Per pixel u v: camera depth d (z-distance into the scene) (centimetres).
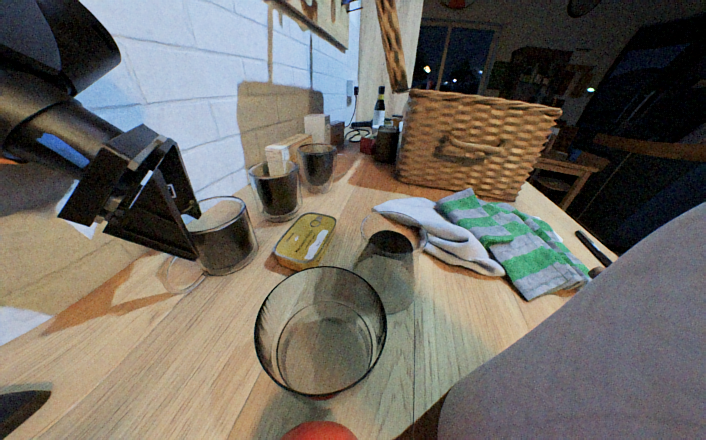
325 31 64.7
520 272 22.6
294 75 55.3
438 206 36.4
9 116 9.2
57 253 16.4
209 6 26.4
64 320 16.2
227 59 32.5
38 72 11.1
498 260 24.2
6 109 9.1
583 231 33.3
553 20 195.3
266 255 26.2
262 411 12.6
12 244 14.2
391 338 17.7
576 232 32.0
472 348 16.8
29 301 15.3
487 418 7.8
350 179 49.1
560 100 230.4
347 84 107.6
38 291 15.6
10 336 14.9
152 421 11.3
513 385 7.2
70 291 17.6
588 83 210.7
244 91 38.5
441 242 26.1
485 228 27.6
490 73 245.9
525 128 33.7
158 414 11.6
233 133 38.2
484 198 43.3
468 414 9.3
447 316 19.5
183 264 23.9
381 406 13.3
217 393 13.2
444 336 17.8
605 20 184.8
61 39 11.0
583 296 6.1
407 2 97.9
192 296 20.2
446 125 38.4
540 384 5.8
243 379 14.3
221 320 18.3
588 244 28.9
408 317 19.5
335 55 83.0
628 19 181.3
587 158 155.9
